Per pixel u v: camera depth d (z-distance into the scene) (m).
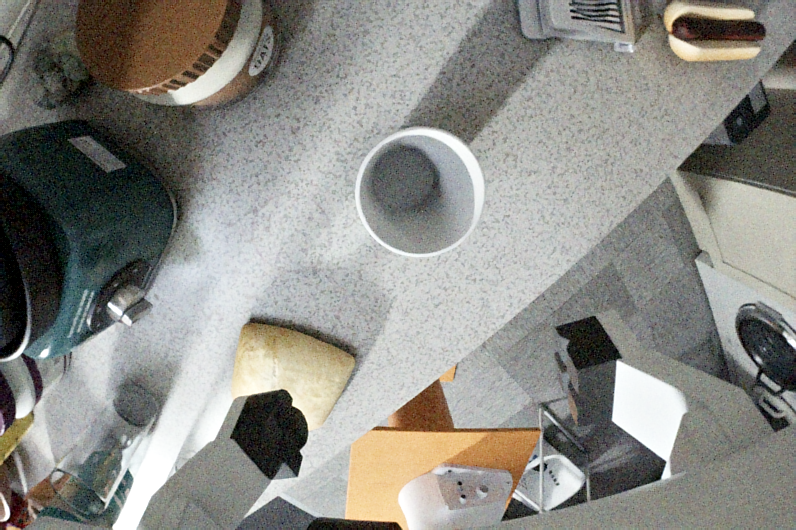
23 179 0.178
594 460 1.818
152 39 0.160
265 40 0.223
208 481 0.076
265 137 0.301
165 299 0.355
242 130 0.297
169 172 0.306
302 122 0.299
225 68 0.205
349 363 0.375
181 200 0.317
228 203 0.322
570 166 0.324
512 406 1.602
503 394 1.570
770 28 0.246
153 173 0.287
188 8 0.156
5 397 0.263
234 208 0.324
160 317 0.363
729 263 1.100
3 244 0.161
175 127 0.290
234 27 0.178
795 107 0.698
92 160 0.233
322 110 0.296
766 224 0.780
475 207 0.235
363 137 0.307
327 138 0.306
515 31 0.272
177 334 0.372
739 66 0.273
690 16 0.226
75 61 0.226
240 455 0.084
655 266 1.366
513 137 0.312
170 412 0.413
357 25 0.267
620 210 0.343
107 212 0.222
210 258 0.342
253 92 0.277
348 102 0.294
